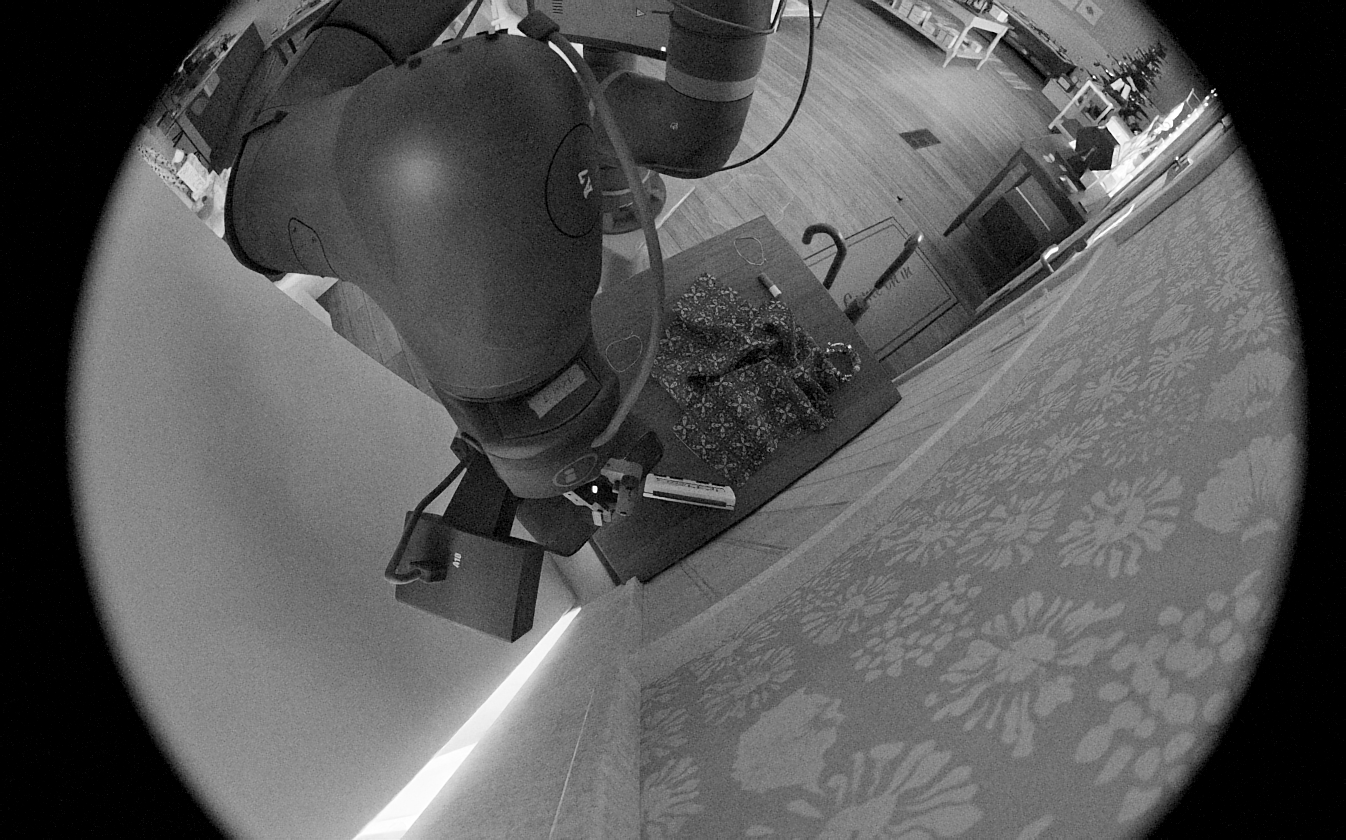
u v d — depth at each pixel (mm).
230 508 121
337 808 75
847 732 99
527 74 86
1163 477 73
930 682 96
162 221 80
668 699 197
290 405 217
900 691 102
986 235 1756
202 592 79
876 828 56
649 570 663
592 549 786
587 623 479
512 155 94
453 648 272
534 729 187
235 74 1627
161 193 72
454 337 134
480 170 91
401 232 94
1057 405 197
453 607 172
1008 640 86
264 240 101
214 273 145
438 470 470
